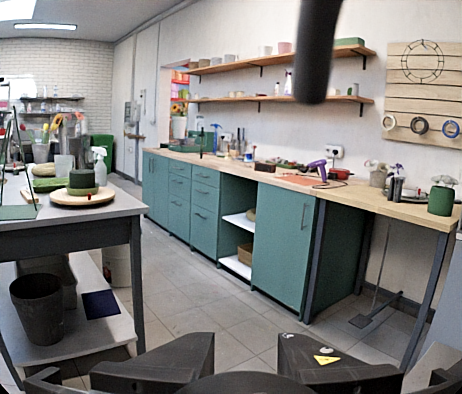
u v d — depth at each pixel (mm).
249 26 3196
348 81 2359
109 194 1396
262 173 2330
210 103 3866
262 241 2235
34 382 81
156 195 3599
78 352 1305
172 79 7578
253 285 2396
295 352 135
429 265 1948
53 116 6313
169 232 3451
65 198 1279
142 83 5517
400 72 1984
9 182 1660
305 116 2735
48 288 1455
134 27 5575
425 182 1952
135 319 1480
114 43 6648
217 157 3174
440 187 1409
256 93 2982
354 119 2355
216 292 2360
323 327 1960
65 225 1197
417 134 1942
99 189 1479
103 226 1335
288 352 136
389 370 90
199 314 2061
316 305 2097
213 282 2512
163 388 89
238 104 3445
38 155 2272
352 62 2309
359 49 2053
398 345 1729
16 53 5495
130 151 6091
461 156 1736
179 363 122
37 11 4084
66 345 1335
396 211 1443
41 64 5903
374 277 2302
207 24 3799
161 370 98
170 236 3457
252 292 2389
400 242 2123
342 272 2221
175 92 7805
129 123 5855
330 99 2311
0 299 1578
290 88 2655
